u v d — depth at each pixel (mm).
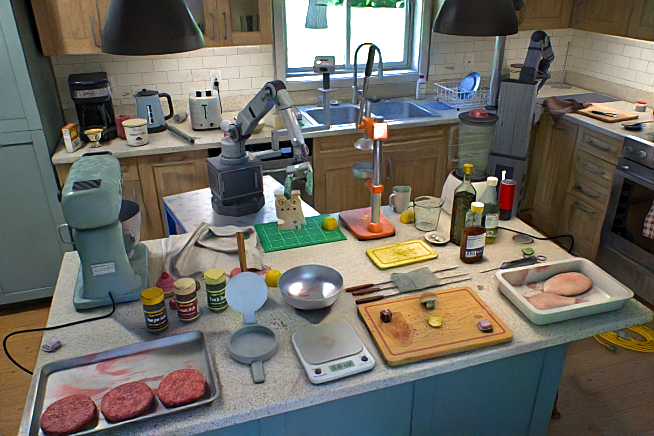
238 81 3456
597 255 3297
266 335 1416
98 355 1337
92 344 1397
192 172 2990
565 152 3503
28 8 2738
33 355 2724
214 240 1881
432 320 1438
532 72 3088
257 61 3439
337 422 1665
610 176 3153
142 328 1456
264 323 1472
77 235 1437
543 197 3781
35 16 2692
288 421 1597
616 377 2552
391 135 3279
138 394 1204
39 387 1236
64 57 3092
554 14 3605
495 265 1739
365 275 1690
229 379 1277
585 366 2622
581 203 3403
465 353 1354
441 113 3433
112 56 3167
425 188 3520
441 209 2128
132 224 1651
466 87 3636
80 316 1507
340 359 1310
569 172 3467
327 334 1391
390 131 3260
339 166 3253
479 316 1461
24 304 3104
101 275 1501
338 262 1764
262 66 3463
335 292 1566
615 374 2571
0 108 2573
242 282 1424
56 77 3123
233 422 1187
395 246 1833
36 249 2915
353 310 1523
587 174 3318
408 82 3820
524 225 1996
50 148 2763
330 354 1321
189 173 2984
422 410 1755
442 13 1420
